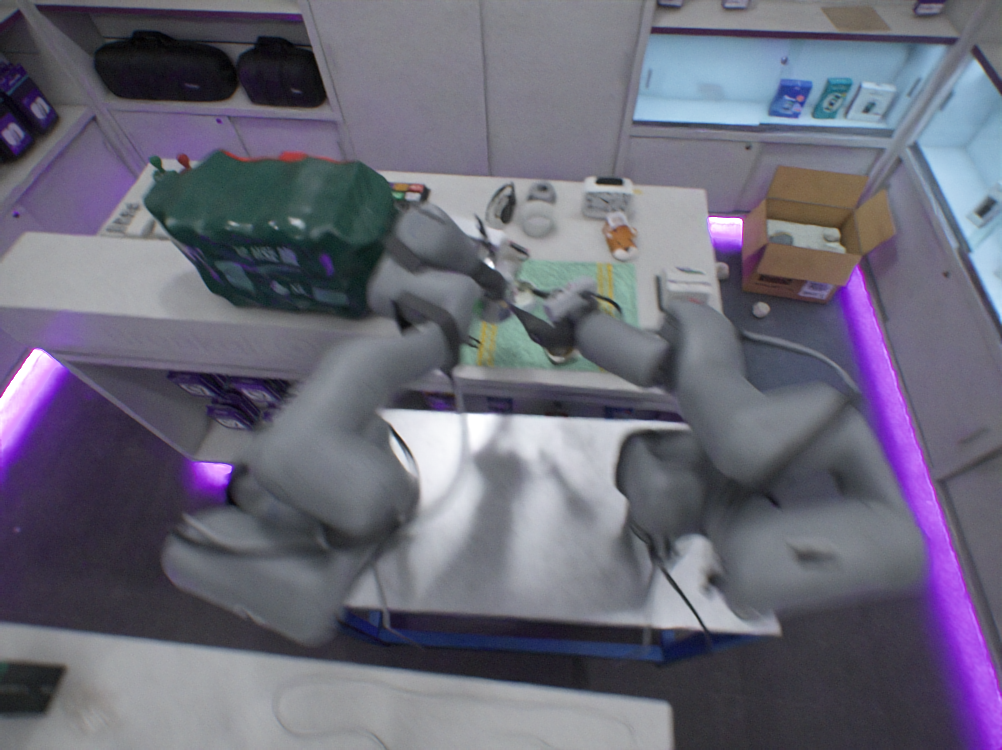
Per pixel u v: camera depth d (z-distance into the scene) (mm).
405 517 957
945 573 1729
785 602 456
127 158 2528
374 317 1088
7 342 2044
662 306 1256
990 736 1495
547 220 1431
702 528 646
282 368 1224
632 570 956
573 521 1004
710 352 646
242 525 501
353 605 930
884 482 468
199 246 944
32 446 2018
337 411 511
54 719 789
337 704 795
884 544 446
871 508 467
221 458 1845
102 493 1914
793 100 2123
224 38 2256
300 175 959
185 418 1785
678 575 950
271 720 785
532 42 1958
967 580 1619
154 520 1858
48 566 1779
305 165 976
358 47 2019
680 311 706
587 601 929
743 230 2343
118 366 1489
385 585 947
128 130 2443
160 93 2280
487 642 1516
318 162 985
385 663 1612
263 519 522
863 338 2234
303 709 792
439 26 1925
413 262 647
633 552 972
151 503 1891
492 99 2159
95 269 1171
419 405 1720
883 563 444
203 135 2424
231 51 2301
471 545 983
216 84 2234
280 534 512
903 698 1546
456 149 2350
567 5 1844
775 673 1584
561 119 2201
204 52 2195
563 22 1890
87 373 1391
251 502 675
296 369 1221
